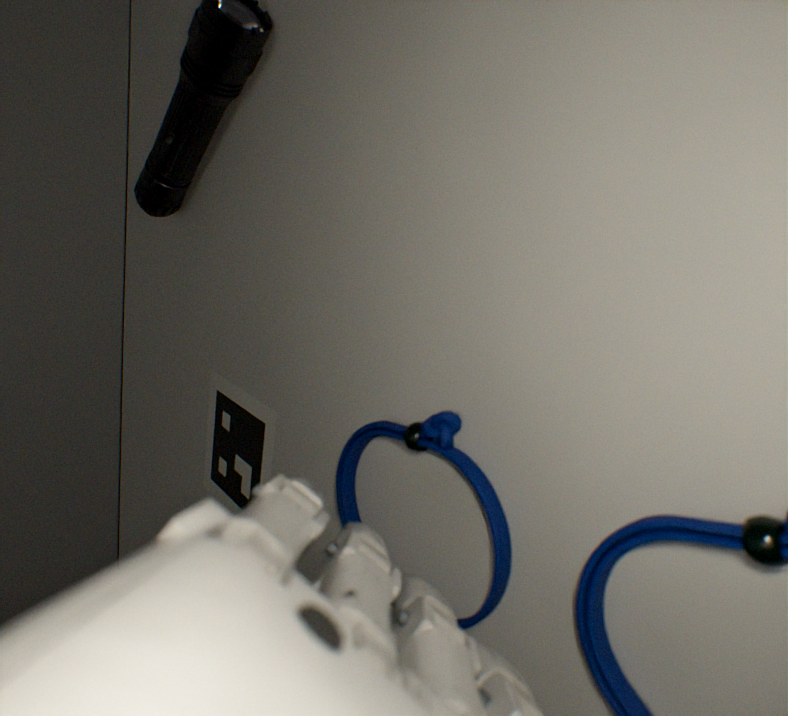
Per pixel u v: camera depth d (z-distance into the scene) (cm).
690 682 12.4
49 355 39.7
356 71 20.3
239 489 28.9
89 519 44.4
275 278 25.2
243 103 26.8
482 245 16.3
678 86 12.1
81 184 38.6
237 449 28.9
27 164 36.3
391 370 19.6
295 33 23.2
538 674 15.5
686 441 12.3
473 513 17.0
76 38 36.5
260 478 27.1
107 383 42.9
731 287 11.5
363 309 20.6
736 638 11.7
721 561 11.8
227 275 28.9
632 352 13.1
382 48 19.2
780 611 11.1
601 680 13.4
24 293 37.8
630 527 12.6
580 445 14.2
